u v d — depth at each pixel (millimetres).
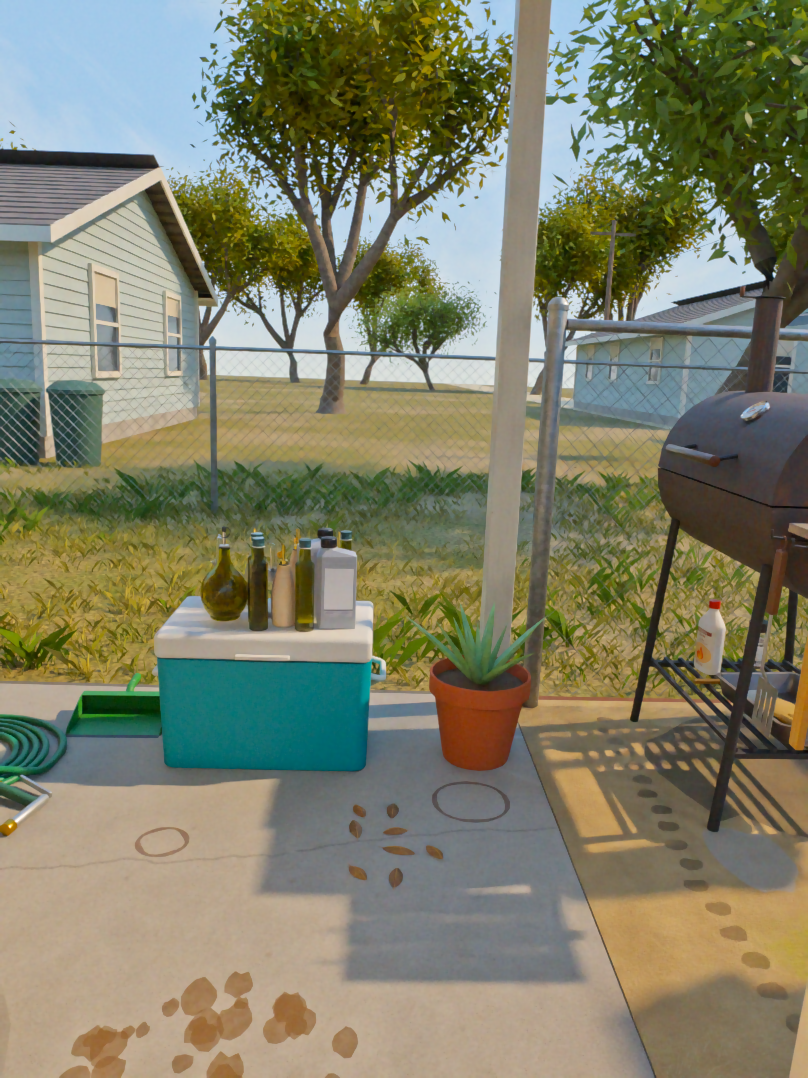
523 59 2163
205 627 2089
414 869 1726
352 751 2122
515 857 1783
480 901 1628
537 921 1574
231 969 1416
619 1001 1374
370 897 1628
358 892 1642
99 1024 1283
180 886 1638
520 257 2272
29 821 1845
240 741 2105
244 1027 1288
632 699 2699
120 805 1930
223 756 2114
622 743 2360
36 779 2032
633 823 1933
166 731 2096
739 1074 1229
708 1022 1331
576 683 2817
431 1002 1359
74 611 3503
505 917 1582
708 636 2322
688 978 1430
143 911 1557
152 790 2004
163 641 2028
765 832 1912
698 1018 1339
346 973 1418
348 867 1725
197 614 2195
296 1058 1235
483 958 1467
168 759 2115
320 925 1539
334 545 2079
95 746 2221
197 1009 1321
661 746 2349
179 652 2035
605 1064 1244
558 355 2359
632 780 2143
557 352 2356
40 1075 1183
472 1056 1251
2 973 1380
